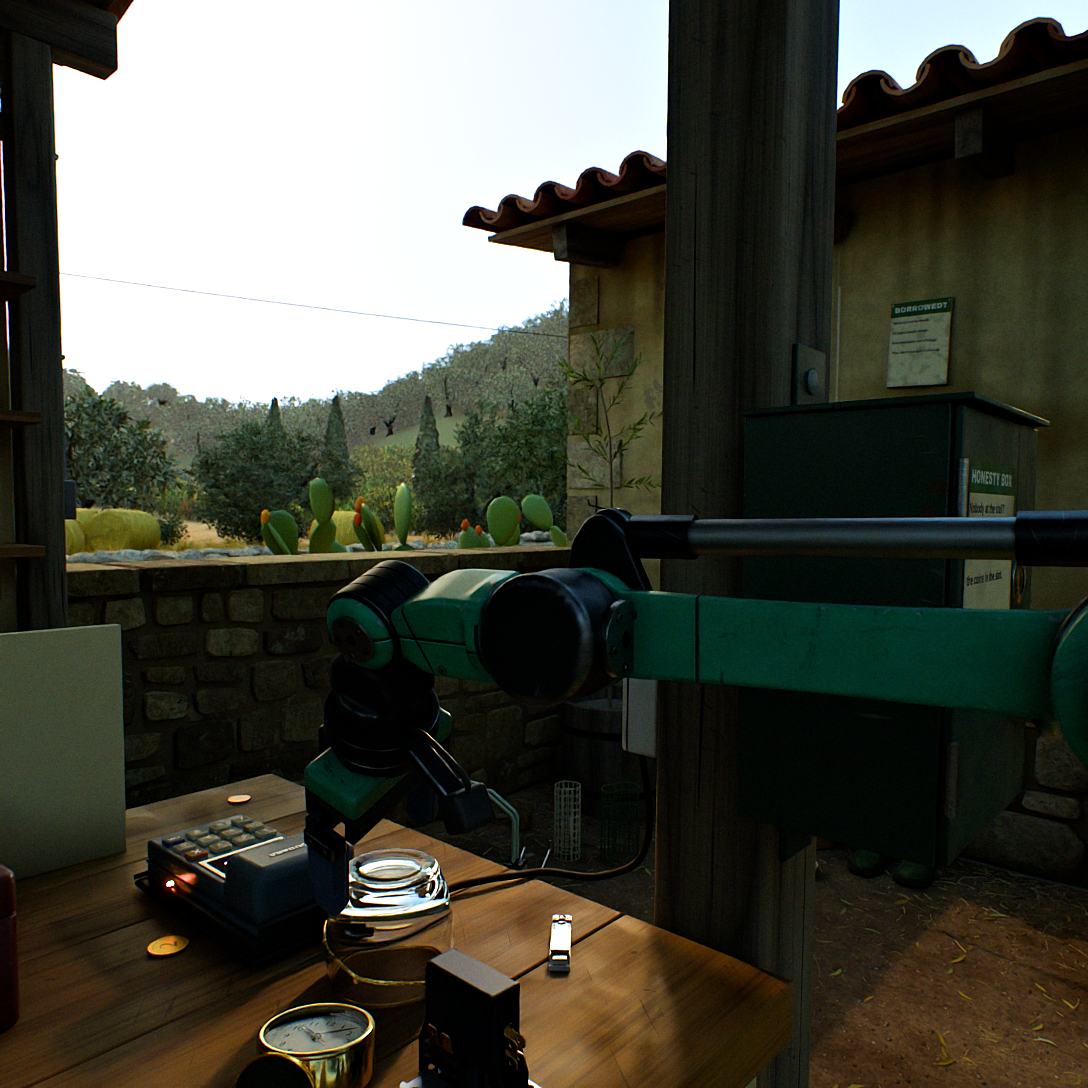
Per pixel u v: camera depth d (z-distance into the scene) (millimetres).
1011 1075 1833
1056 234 2703
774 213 539
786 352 554
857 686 283
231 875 576
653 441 3767
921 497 448
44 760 689
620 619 316
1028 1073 1841
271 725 2748
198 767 2592
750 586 517
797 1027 621
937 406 441
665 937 595
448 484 33288
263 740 2727
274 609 2745
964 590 446
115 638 723
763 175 542
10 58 2013
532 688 316
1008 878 2829
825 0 572
